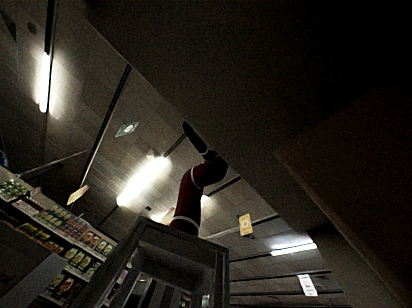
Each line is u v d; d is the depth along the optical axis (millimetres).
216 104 284
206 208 4766
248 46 225
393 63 194
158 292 908
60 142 4796
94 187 5815
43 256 841
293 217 394
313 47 207
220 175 525
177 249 279
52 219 2731
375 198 52
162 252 279
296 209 377
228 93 268
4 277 699
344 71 212
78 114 3946
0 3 2855
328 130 100
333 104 237
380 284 244
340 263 304
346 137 84
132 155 4281
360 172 63
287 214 394
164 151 3898
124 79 2982
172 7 221
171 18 229
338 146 83
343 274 288
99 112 3733
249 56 231
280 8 194
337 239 339
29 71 3585
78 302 179
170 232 306
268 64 231
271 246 5037
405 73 84
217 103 283
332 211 61
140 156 4219
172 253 270
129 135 3897
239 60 237
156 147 3890
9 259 745
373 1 170
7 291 680
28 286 761
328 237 356
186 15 223
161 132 3593
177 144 3534
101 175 5234
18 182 2872
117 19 247
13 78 3835
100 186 5657
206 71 258
